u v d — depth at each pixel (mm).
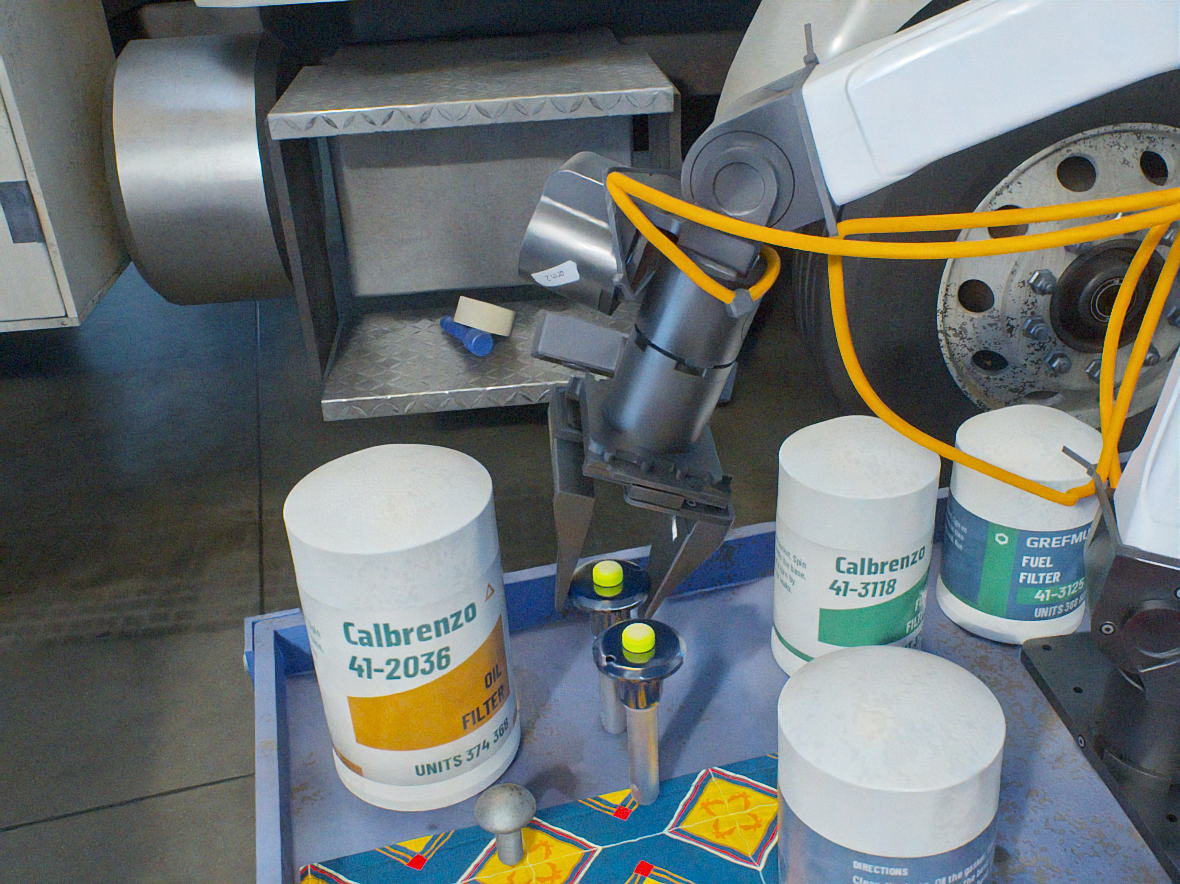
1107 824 598
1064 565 695
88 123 2010
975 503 699
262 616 729
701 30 2495
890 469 629
